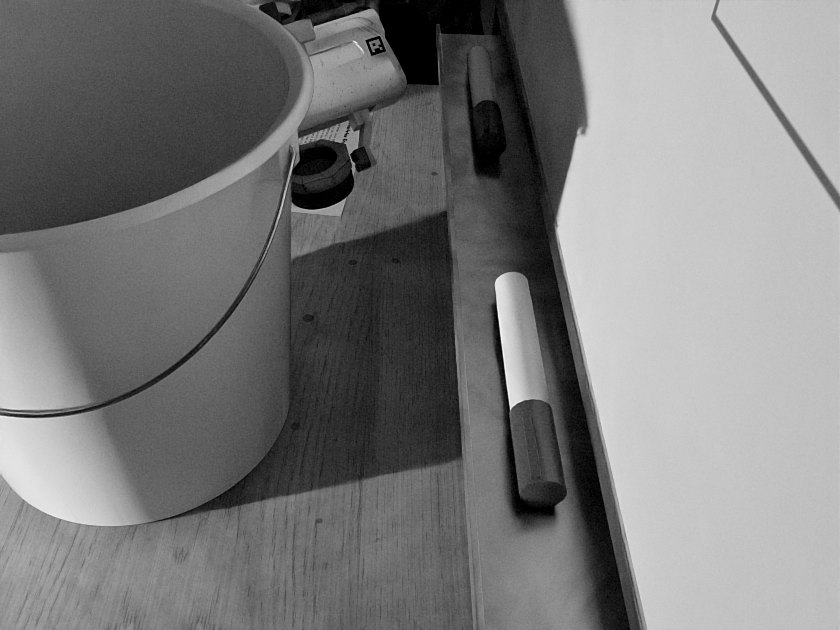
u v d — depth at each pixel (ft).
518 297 1.256
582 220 1.135
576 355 1.129
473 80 1.801
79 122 1.793
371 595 1.588
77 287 1.141
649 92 0.845
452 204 1.483
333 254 2.362
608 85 1.008
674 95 0.769
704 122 0.693
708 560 0.667
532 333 1.203
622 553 0.890
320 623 1.542
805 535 0.512
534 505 1.022
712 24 0.678
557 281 1.269
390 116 2.963
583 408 1.168
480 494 1.053
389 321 2.164
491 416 1.150
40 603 1.547
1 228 1.805
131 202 1.952
